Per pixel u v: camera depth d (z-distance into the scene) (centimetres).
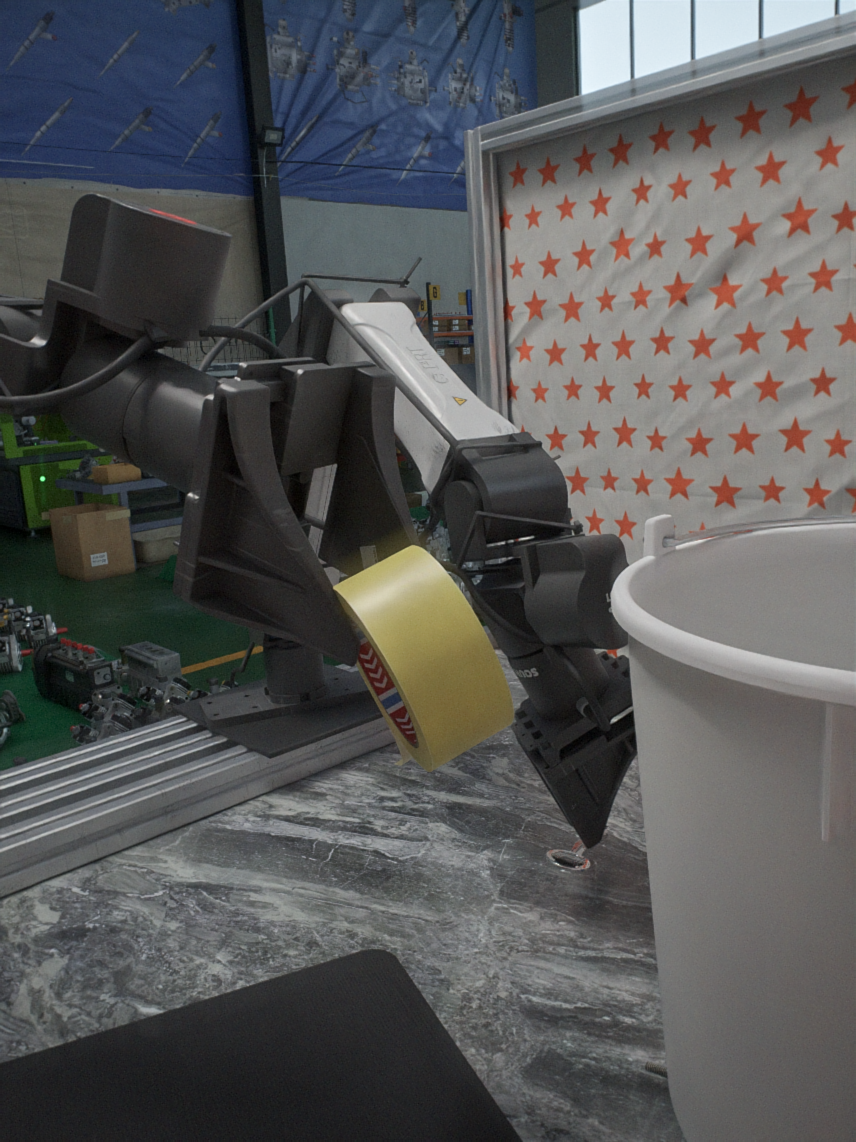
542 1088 53.4
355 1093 53.3
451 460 64.1
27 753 275.0
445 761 39.6
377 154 1299.5
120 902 74.9
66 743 280.7
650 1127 50.2
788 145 95.3
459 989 62.1
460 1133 50.1
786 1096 40.3
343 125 1256.9
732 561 57.7
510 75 1443.3
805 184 94.7
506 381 129.6
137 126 1075.1
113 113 1054.5
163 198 1110.4
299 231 1234.5
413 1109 51.9
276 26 1174.6
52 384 46.6
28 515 737.5
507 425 68.4
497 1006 60.3
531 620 61.8
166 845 83.5
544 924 68.6
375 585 38.7
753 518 106.2
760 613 59.0
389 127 1305.9
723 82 95.0
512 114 1456.9
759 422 103.4
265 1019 59.8
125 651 315.9
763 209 98.4
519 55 1451.9
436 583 38.2
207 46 1120.1
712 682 38.3
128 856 82.0
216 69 1131.8
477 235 123.9
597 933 67.1
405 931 68.8
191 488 42.7
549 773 65.5
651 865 47.8
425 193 1364.4
